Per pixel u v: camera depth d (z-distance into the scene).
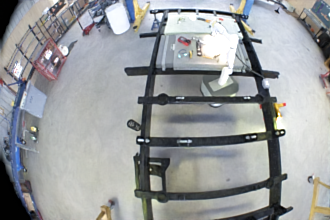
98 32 2.594
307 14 3.420
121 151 1.541
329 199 1.067
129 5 2.313
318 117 2.009
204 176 1.514
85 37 2.526
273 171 1.146
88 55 2.226
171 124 1.777
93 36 2.525
